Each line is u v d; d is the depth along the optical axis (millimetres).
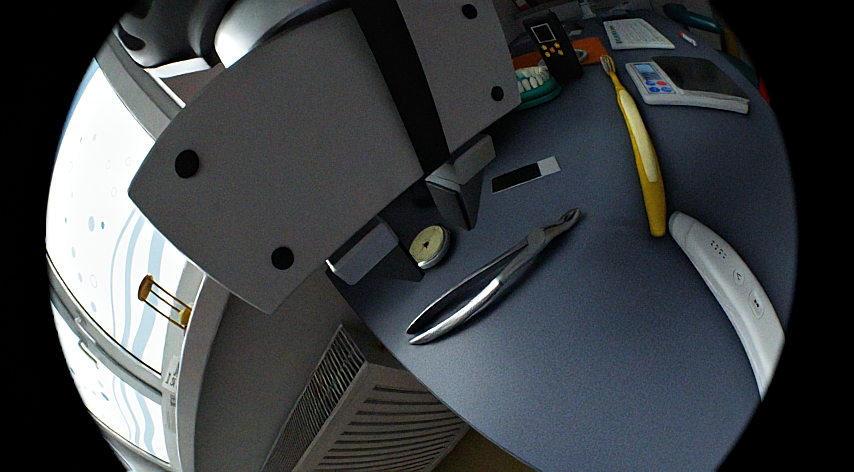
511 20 660
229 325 289
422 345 172
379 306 238
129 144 154
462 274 190
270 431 330
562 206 157
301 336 386
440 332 158
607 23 245
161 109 207
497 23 51
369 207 59
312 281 391
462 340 153
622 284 96
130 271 210
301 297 381
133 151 174
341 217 55
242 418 286
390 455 365
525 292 142
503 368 121
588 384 80
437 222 256
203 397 227
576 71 217
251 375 315
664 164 97
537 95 244
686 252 63
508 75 67
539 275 142
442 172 87
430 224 263
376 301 247
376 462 341
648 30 124
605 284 105
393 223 325
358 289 287
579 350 96
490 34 53
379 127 50
